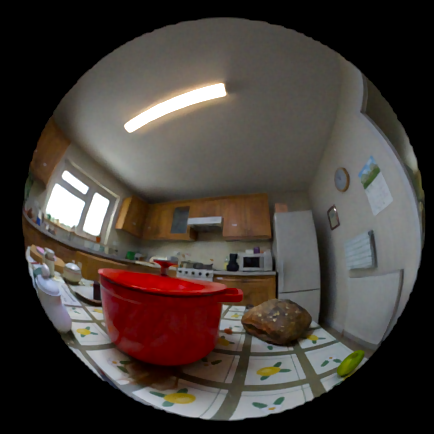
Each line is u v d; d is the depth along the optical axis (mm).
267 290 1452
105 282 125
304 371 80
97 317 166
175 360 107
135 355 90
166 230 2460
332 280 1389
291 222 1665
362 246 789
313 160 1675
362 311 552
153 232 2523
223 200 2404
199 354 131
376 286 489
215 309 177
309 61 418
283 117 1156
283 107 1039
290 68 589
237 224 2171
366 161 689
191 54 533
